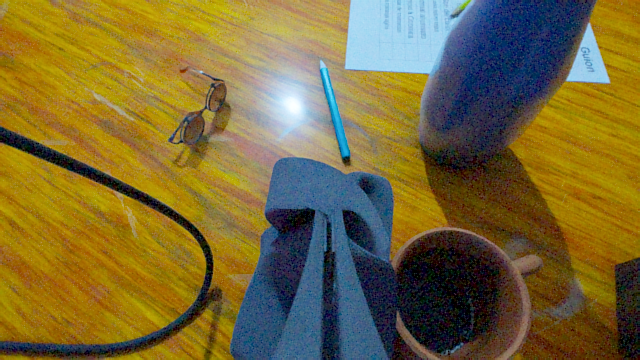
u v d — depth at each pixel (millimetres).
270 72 382
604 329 262
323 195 169
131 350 264
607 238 292
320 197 162
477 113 242
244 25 416
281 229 256
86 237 305
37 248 302
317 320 94
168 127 354
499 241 293
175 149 342
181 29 416
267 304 259
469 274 251
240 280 285
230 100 367
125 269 292
